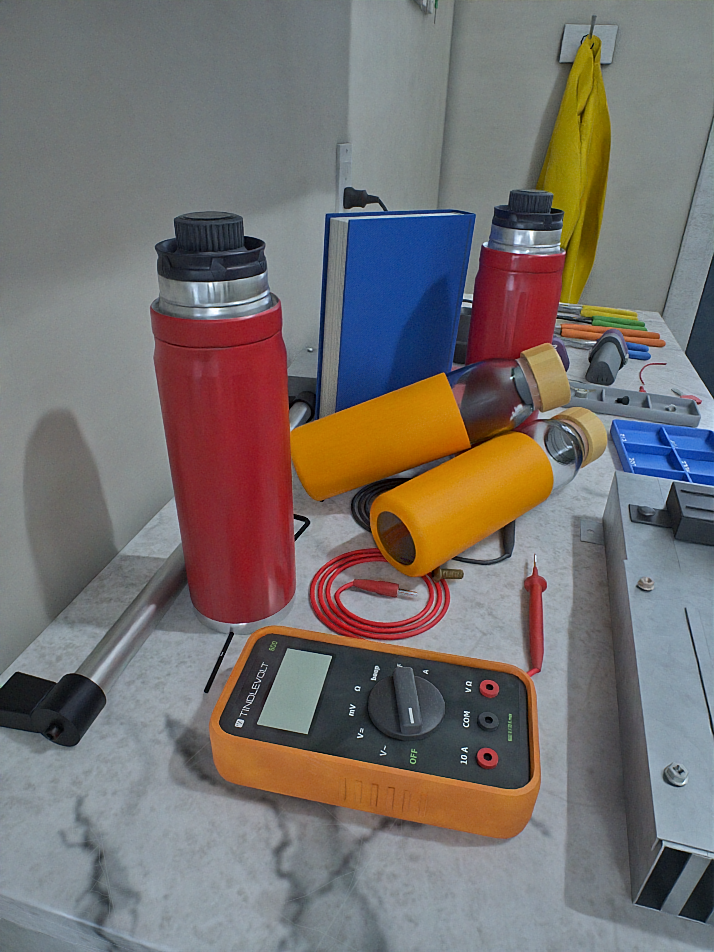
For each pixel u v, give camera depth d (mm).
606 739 362
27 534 396
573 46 1692
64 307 398
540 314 533
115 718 364
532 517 565
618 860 301
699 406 805
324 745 313
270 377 348
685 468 649
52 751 343
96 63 389
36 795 321
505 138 1856
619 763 348
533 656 409
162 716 367
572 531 548
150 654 409
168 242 342
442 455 534
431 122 1644
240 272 319
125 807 317
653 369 923
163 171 481
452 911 279
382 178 1197
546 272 517
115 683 387
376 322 559
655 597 395
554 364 502
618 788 335
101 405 452
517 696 344
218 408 340
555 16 1684
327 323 555
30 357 375
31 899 277
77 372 420
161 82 460
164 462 553
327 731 320
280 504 394
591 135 1734
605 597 472
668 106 1717
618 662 402
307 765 305
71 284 401
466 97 1830
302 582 477
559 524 557
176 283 318
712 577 415
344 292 522
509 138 1853
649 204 1843
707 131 1721
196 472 363
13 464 375
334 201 922
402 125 1300
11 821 308
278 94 668
